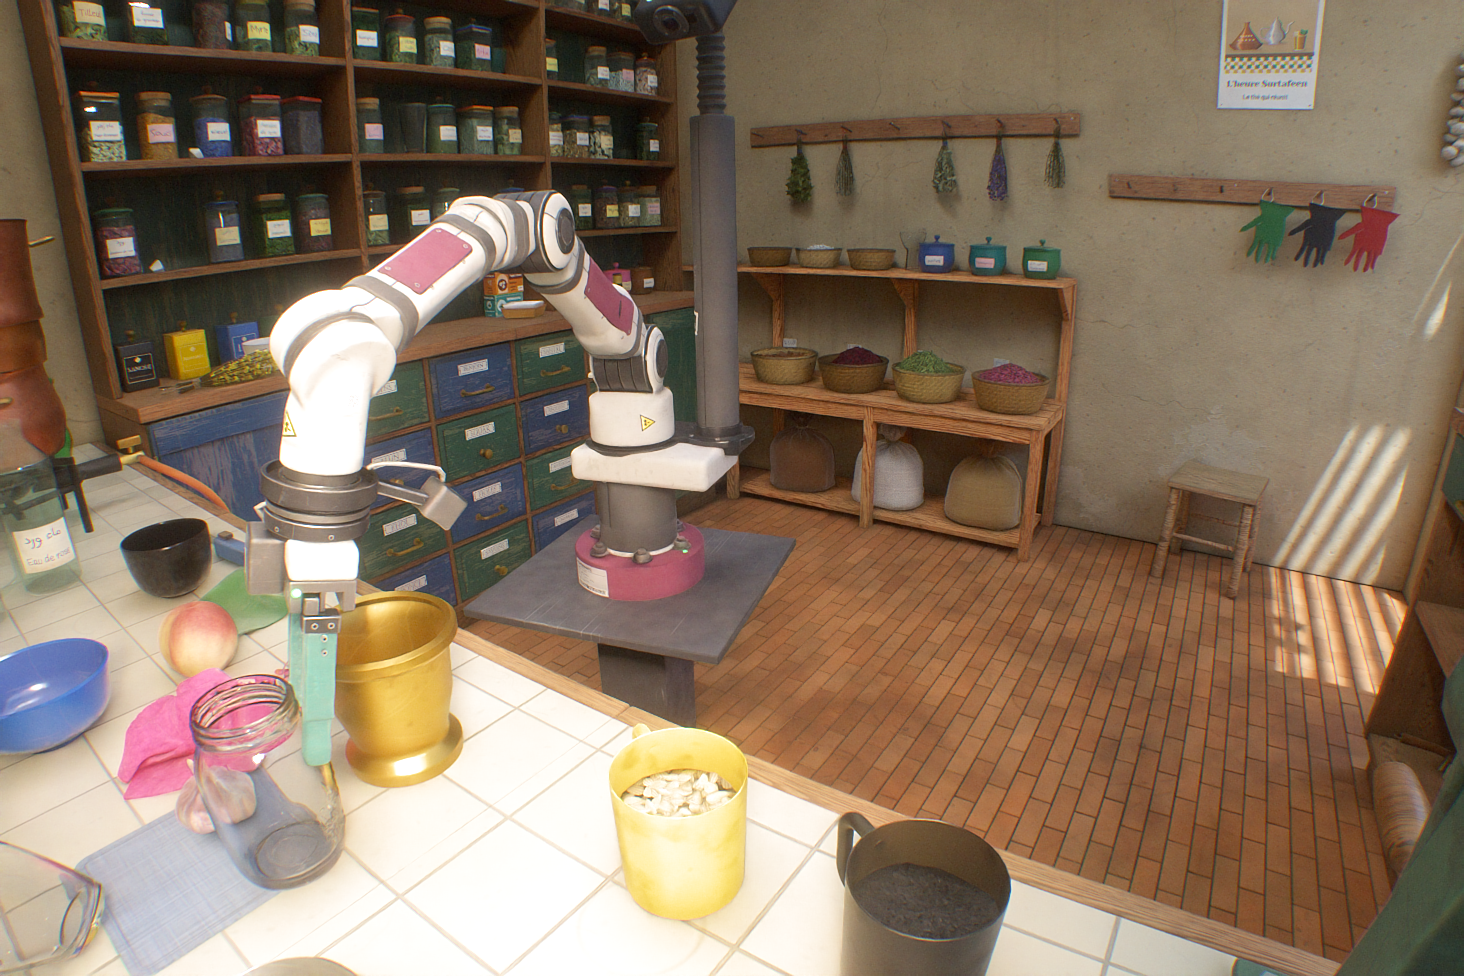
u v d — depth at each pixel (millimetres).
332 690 430
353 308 406
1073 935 419
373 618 613
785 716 1898
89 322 1501
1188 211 2407
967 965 338
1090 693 1917
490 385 2217
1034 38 2516
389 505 1999
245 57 1591
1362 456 2282
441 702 575
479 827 527
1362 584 2430
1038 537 2899
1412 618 1386
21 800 515
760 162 3304
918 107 2842
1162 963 391
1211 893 1263
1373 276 2124
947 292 3005
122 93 1525
